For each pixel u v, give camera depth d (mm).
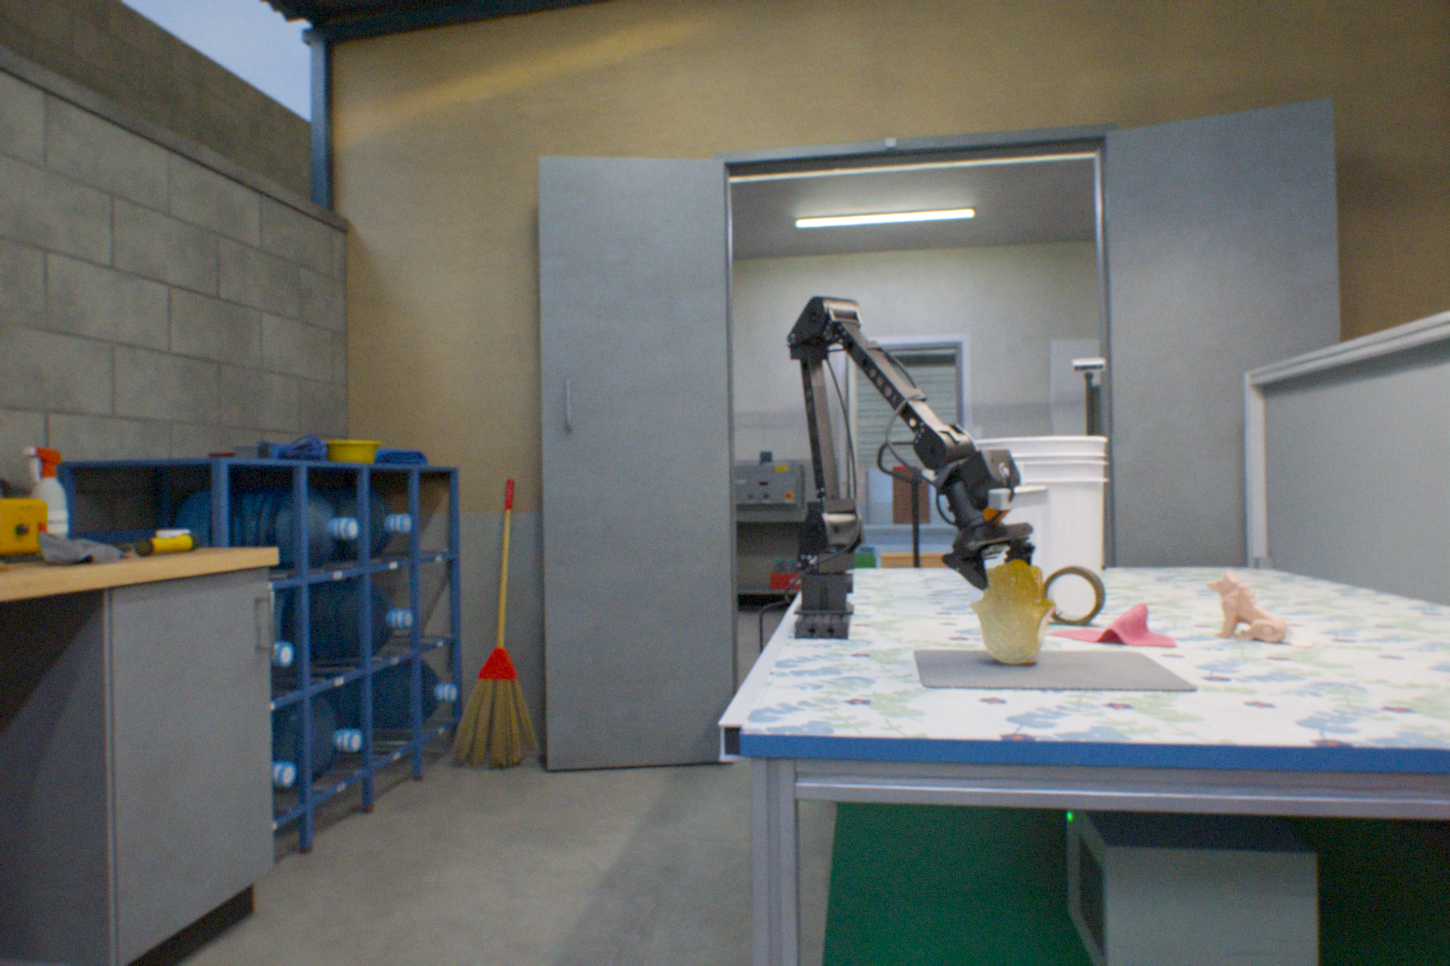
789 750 967
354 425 3475
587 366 3146
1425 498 1862
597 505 3145
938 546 13987
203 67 4852
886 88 3161
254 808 2036
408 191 3445
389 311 3455
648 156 3296
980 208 6072
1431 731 925
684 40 3278
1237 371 2841
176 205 2623
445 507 3413
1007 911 1562
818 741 962
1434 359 1823
